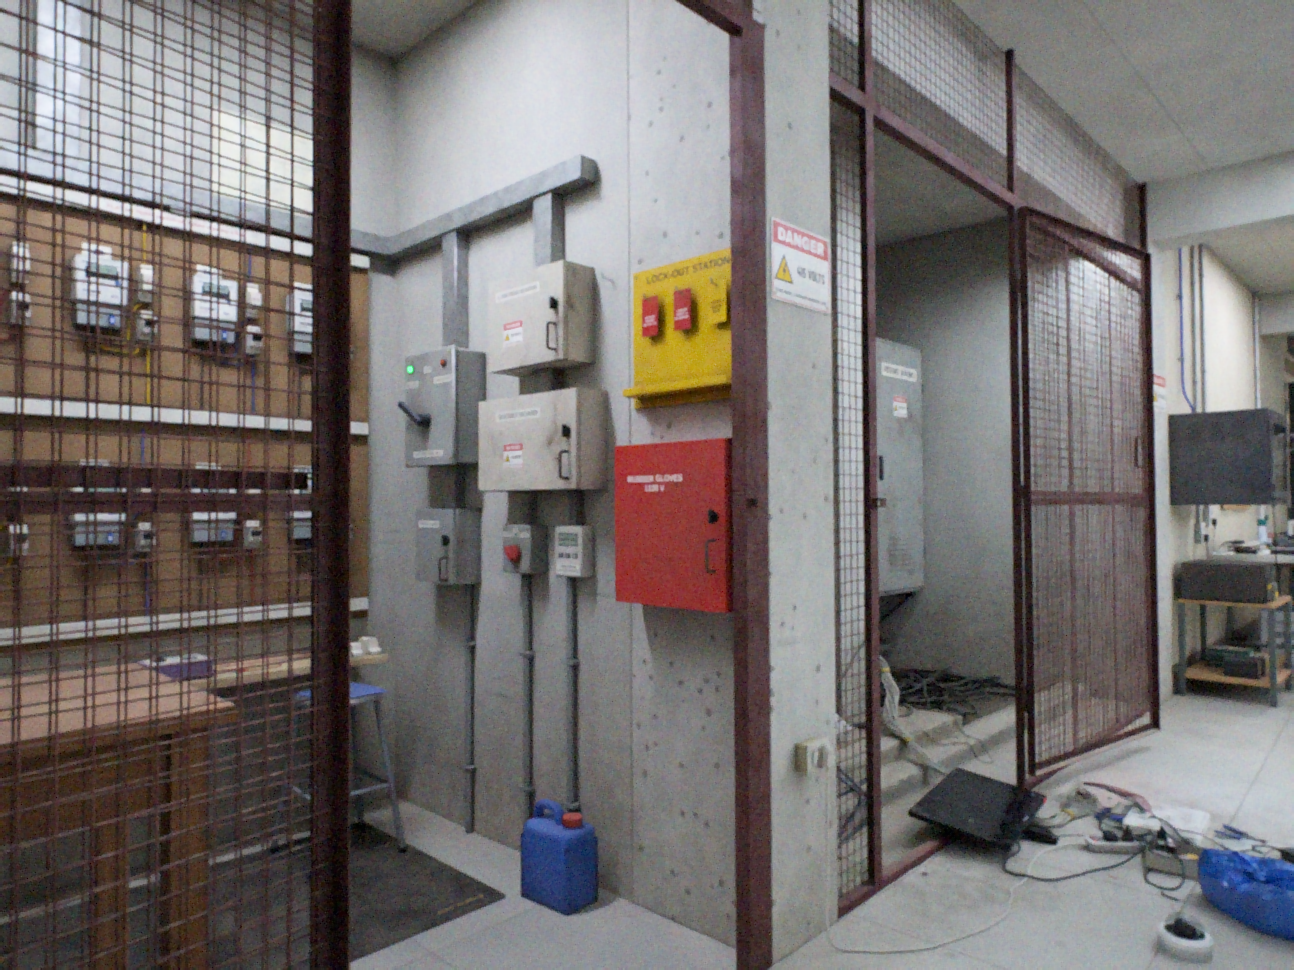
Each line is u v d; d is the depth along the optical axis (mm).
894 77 2491
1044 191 3696
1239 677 4494
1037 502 3094
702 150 2103
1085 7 2840
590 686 2362
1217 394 5640
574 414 2247
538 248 2465
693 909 2093
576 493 2366
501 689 2644
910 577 5051
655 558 2071
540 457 2343
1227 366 5901
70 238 2368
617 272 2307
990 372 4957
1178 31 2988
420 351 2995
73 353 2368
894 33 2494
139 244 2492
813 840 2056
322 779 1160
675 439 2153
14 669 940
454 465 2778
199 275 2609
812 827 2054
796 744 2005
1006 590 4878
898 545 4951
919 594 5244
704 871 2070
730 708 2021
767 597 1942
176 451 2553
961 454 5071
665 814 2161
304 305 2784
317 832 1153
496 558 2671
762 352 1947
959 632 5066
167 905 1121
